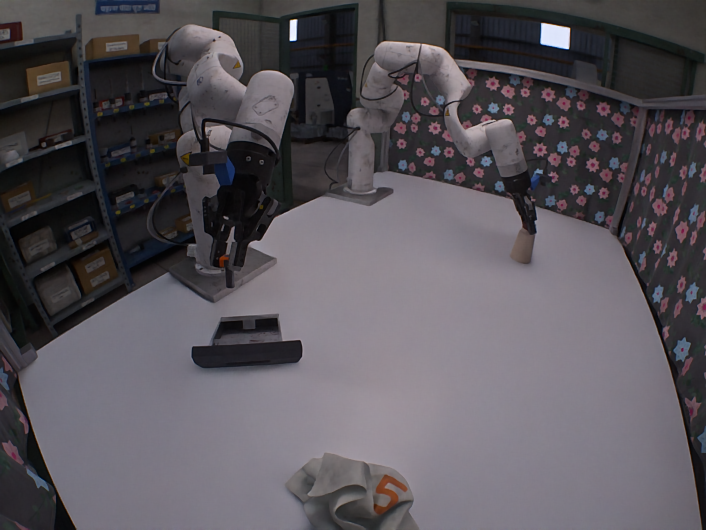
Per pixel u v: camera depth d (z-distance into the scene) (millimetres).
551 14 1388
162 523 241
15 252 1196
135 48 1546
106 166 1692
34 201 1302
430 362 497
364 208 1081
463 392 441
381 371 481
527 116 1096
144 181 2238
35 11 950
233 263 402
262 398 427
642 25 1085
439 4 1788
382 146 1472
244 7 2363
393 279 709
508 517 263
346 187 1200
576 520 236
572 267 773
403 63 727
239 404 413
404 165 1518
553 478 296
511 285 694
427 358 505
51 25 1092
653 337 501
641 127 799
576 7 1294
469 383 455
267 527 263
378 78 889
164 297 619
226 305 610
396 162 1524
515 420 387
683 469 237
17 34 816
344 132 7183
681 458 253
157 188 2260
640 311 586
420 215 1044
